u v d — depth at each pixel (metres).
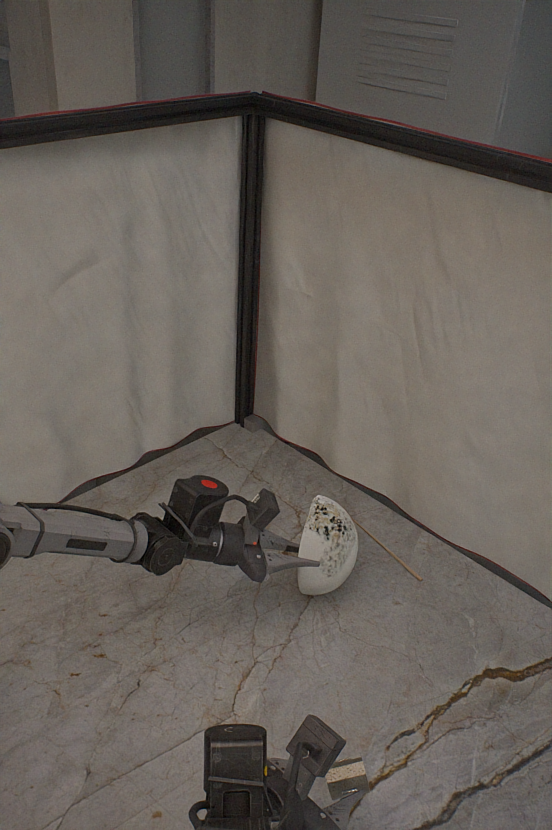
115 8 1.329
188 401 1.566
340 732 1.028
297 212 1.369
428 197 1.151
